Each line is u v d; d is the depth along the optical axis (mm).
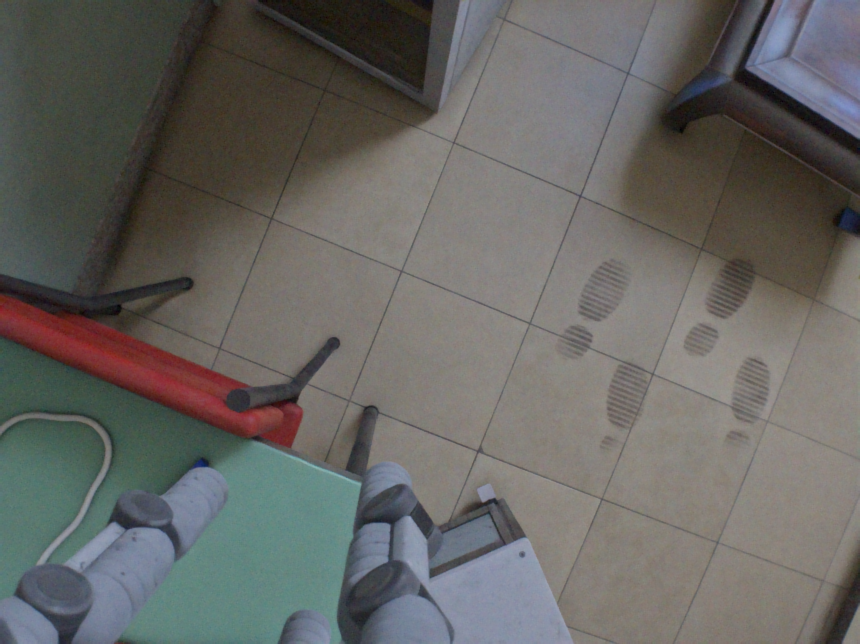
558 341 1411
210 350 1378
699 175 1421
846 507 1447
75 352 560
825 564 1446
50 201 1071
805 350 1437
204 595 640
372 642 104
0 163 904
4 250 995
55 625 116
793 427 1438
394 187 1391
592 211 1411
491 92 1398
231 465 640
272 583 643
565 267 1410
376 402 1395
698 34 1417
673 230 1420
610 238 1413
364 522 159
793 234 1433
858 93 1086
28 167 974
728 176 1424
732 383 1430
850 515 1448
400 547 140
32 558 632
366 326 1392
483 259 1402
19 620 110
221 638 642
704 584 1433
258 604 643
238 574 642
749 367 1431
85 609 120
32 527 632
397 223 1393
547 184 1406
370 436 1074
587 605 1421
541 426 1412
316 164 1384
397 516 157
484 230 1401
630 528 1423
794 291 1434
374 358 1394
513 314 1406
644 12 1411
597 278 1413
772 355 1434
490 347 1405
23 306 673
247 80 1375
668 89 1416
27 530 632
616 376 1418
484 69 1397
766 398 1434
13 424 630
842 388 1442
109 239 1332
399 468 198
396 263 1394
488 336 1404
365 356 1393
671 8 1414
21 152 942
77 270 1256
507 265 1404
